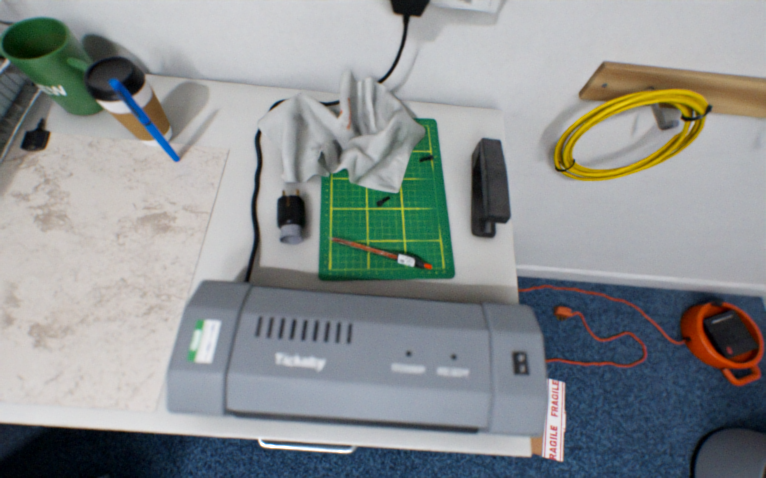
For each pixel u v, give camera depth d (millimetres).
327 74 542
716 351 1258
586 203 851
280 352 319
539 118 599
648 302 1371
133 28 490
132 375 379
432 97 571
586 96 531
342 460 1103
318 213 468
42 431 1079
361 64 521
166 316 405
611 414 1207
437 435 377
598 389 1235
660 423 1206
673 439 1189
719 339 1252
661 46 463
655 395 1240
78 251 427
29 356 380
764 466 995
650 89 507
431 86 550
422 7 379
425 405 318
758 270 1187
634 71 485
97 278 416
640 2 413
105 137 490
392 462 1110
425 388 316
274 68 538
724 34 442
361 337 329
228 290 349
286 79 556
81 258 424
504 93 553
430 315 349
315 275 436
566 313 1281
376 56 506
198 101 526
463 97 567
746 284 1323
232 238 447
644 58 481
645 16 428
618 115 580
